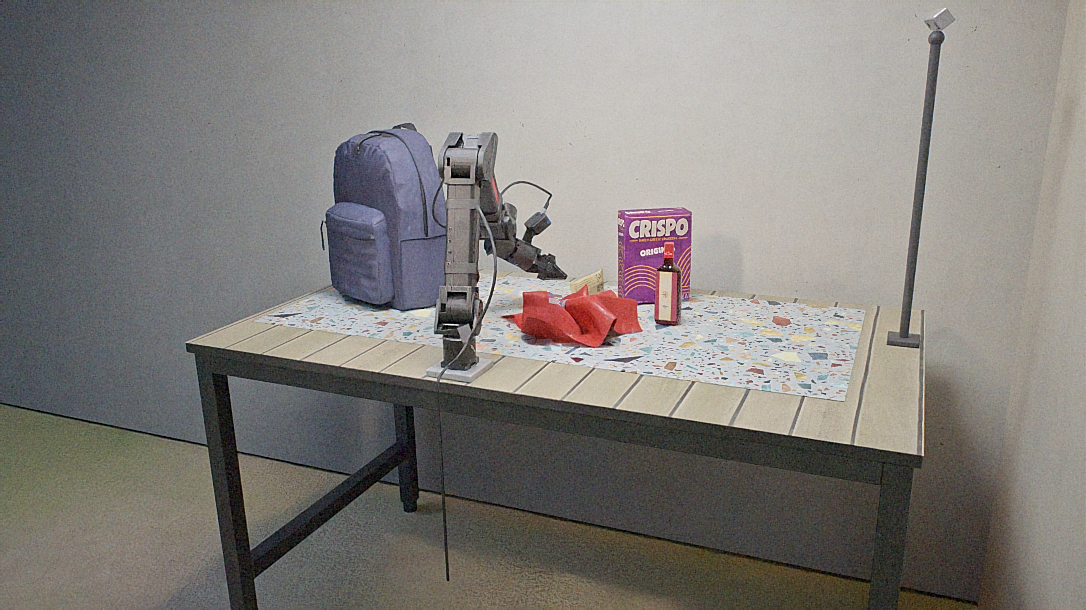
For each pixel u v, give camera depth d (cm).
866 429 131.1
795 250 206.1
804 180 200.8
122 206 289.5
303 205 259.8
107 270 300.8
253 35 250.1
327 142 250.1
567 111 218.9
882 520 128.5
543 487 253.5
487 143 155.9
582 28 211.6
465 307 153.1
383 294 192.5
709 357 162.4
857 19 187.3
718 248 213.3
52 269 311.9
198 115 266.1
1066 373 137.3
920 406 139.1
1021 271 188.2
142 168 281.3
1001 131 182.4
